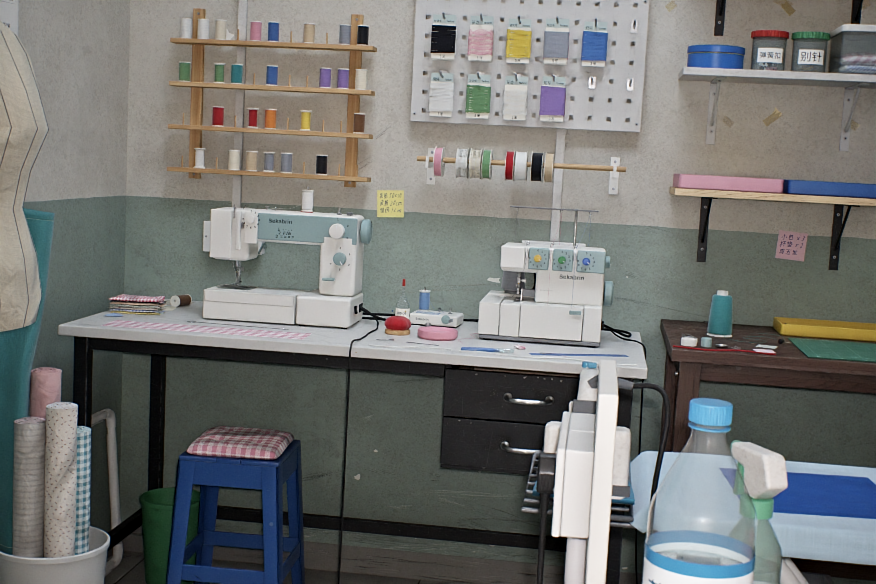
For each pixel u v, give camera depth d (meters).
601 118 3.194
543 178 3.264
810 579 3.148
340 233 3.031
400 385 3.381
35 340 2.674
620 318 3.276
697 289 3.239
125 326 2.891
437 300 3.340
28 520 2.636
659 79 3.194
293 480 3.158
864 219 3.161
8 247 2.183
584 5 3.169
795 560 3.223
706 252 3.226
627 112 3.183
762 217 3.196
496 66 3.217
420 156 3.224
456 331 2.952
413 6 3.262
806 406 3.233
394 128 3.305
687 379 2.744
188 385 3.467
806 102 3.149
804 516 1.441
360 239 3.095
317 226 3.053
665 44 3.182
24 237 2.244
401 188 3.320
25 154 2.196
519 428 2.770
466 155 3.180
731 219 3.207
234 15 3.333
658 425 3.293
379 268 3.353
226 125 3.369
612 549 2.767
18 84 2.171
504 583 3.398
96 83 3.182
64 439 2.608
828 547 1.376
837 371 2.677
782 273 3.204
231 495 3.485
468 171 3.226
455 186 3.299
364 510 3.434
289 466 3.023
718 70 2.959
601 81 3.184
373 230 3.344
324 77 3.257
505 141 3.267
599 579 1.112
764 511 1.218
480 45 3.173
